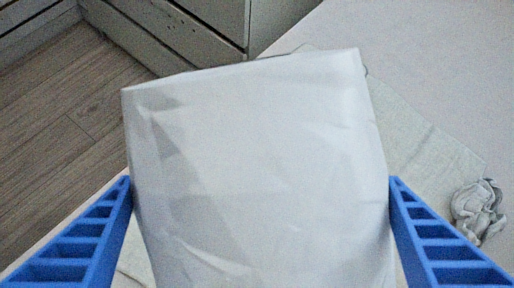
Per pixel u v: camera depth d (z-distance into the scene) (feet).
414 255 0.449
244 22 3.355
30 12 5.422
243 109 0.413
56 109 5.330
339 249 0.453
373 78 2.260
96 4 5.139
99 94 5.470
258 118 0.412
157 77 5.642
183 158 0.425
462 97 2.230
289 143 0.417
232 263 0.432
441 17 2.521
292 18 3.977
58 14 5.761
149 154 0.454
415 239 0.456
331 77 0.431
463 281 0.439
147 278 1.702
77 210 1.841
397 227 0.504
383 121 2.132
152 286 1.690
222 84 0.412
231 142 0.417
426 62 2.341
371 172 0.466
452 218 1.886
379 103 2.186
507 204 1.935
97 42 5.903
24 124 5.204
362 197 0.457
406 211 0.492
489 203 1.804
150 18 4.411
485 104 2.213
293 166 0.420
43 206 4.694
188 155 0.423
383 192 0.493
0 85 5.478
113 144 5.115
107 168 4.954
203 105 0.412
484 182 1.902
